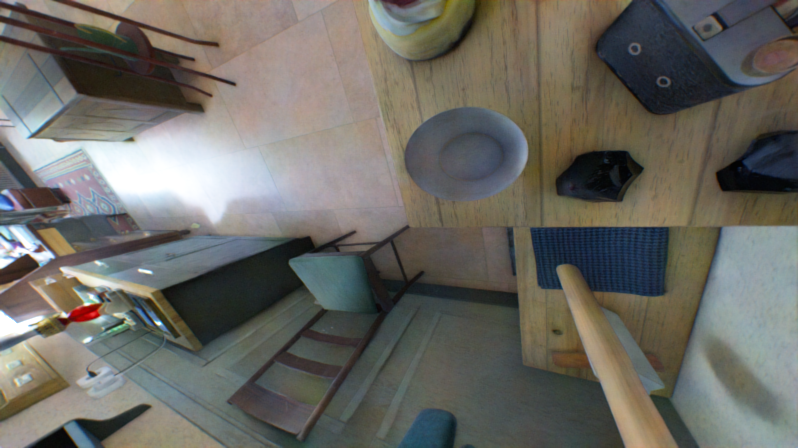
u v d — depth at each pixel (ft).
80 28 2.868
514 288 3.798
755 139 0.472
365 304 2.992
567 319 2.043
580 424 1.923
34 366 3.195
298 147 4.279
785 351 1.105
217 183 5.765
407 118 0.755
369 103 3.409
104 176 8.260
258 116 4.331
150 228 8.679
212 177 5.738
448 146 0.731
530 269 1.976
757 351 1.239
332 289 3.134
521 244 1.913
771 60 0.321
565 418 1.979
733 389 1.398
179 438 2.202
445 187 0.725
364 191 4.128
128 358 3.400
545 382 2.311
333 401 2.382
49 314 5.160
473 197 0.644
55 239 5.288
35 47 2.794
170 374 3.017
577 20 0.518
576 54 0.542
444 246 3.973
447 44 0.596
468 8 0.540
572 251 1.765
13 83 4.092
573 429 1.895
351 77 3.347
